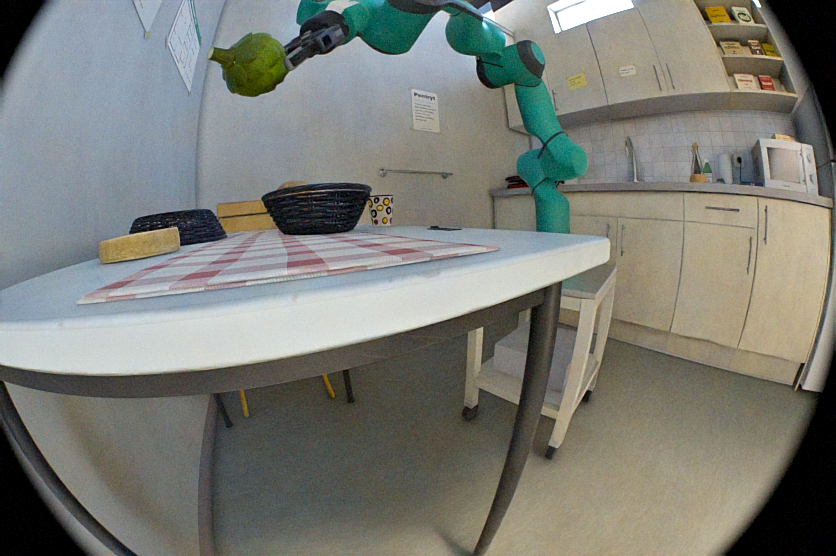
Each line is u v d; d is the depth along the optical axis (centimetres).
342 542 39.0
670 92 84.9
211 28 84.9
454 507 50.5
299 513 46.5
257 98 117.2
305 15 34.6
